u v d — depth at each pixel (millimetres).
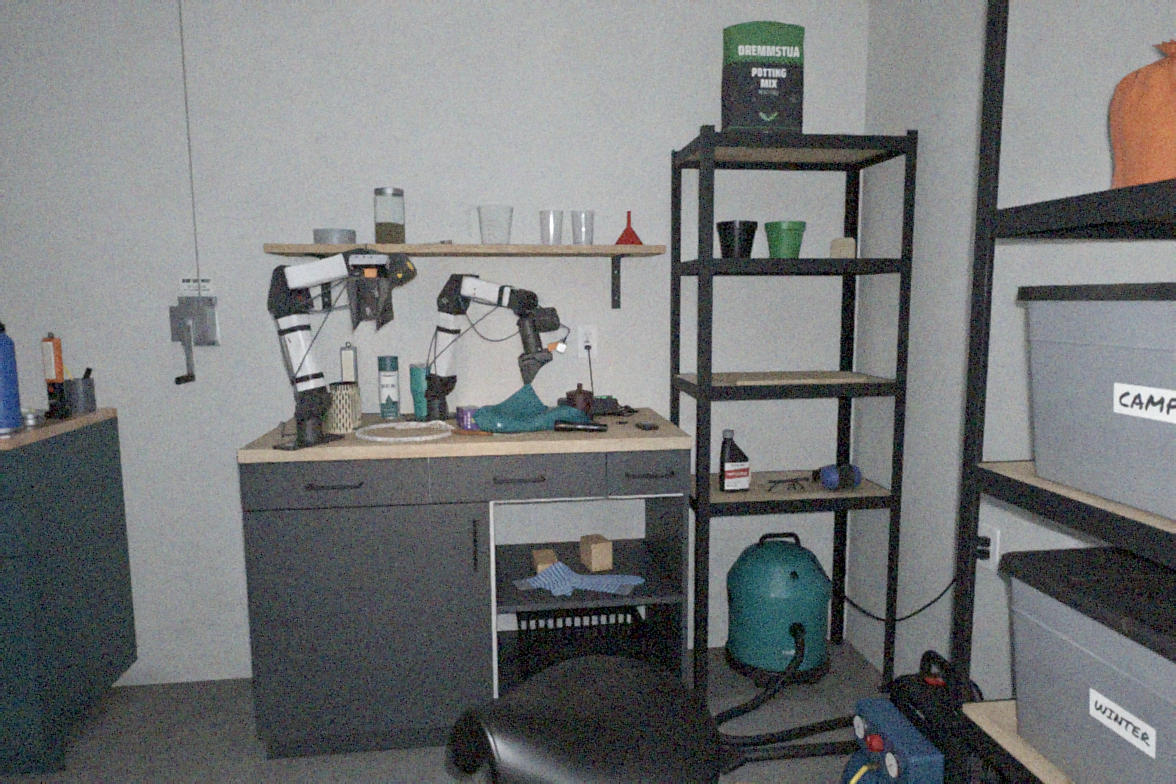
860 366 2741
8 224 2364
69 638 2151
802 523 2827
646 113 2573
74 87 2342
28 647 1987
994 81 1216
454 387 2435
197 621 2587
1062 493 1112
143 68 2360
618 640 2305
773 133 2233
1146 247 1534
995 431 2010
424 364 2469
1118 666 1043
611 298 2628
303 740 2163
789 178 2663
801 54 2358
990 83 1226
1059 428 1156
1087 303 1079
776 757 2125
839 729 2295
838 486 2472
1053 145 1781
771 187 2658
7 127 2331
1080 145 1700
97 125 2363
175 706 2447
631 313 2649
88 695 2244
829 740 2238
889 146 2283
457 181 2521
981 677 2091
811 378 2409
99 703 2468
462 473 2058
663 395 2700
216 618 2594
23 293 2394
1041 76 1815
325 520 2026
